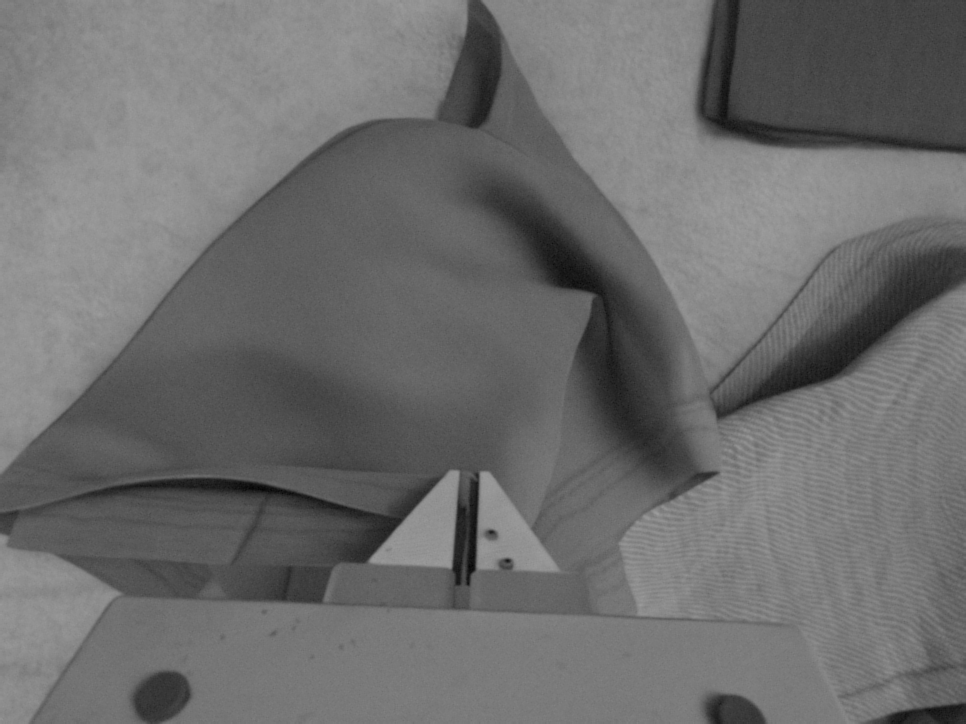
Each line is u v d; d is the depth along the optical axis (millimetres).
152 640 86
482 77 193
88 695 79
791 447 176
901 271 199
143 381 186
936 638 218
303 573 188
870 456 192
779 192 206
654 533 174
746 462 174
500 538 125
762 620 214
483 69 193
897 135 198
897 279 201
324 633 88
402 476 160
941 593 220
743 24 188
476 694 81
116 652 84
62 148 192
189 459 196
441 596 107
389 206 163
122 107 191
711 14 198
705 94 201
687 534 182
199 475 154
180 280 174
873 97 195
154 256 197
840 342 211
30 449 189
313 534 155
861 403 173
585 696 82
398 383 161
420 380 160
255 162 195
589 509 166
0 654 210
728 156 203
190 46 190
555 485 169
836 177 206
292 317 165
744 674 86
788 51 191
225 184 196
